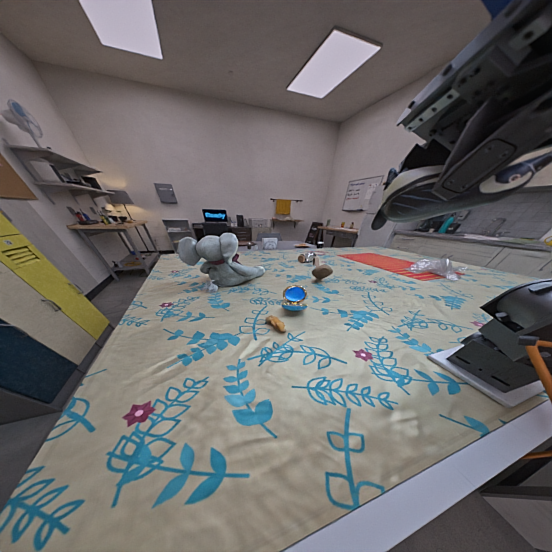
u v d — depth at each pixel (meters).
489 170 0.107
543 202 1.753
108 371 0.283
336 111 3.167
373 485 0.172
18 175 1.592
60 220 1.956
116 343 0.341
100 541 0.139
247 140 3.344
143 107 2.736
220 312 0.454
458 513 0.662
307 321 0.428
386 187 0.154
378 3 1.526
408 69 2.207
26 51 2.114
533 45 0.083
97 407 0.232
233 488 0.168
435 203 0.136
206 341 0.353
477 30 1.722
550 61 0.078
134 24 1.736
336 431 0.214
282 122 3.318
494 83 0.093
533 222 1.835
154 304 0.482
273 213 4.399
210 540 0.141
